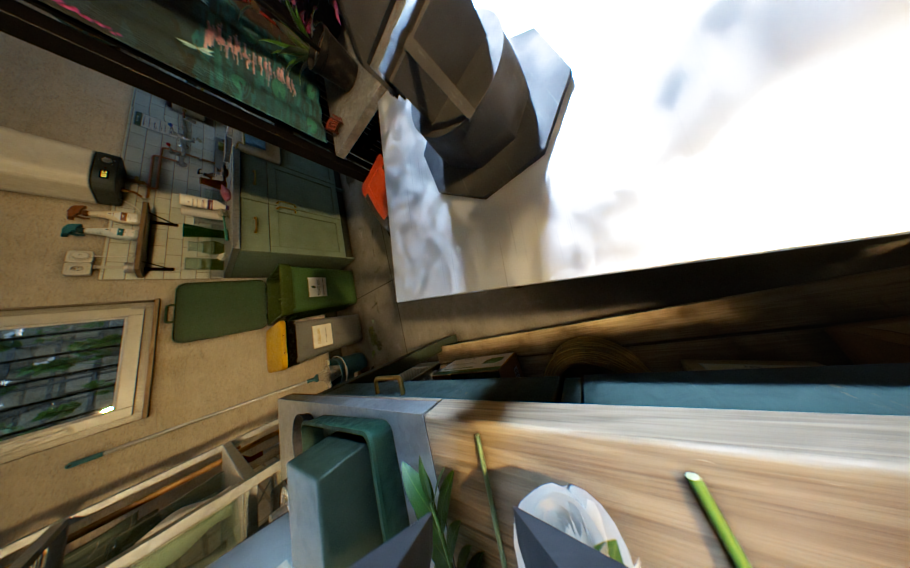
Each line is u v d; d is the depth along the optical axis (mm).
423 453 219
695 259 151
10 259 1085
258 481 528
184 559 853
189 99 618
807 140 124
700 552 100
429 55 169
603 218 186
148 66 561
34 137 1139
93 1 508
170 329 1400
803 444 89
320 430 375
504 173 239
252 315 1706
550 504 121
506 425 164
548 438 144
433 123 215
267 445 1552
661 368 585
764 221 133
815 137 123
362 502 215
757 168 135
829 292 434
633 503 115
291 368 1827
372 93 767
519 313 1010
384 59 175
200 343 1479
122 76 539
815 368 166
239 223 1404
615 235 180
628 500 117
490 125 204
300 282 1664
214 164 1929
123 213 1339
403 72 169
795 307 458
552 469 141
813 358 443
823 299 438
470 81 187
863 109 114
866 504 76
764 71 135
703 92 151
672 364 572
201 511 452
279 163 1792
